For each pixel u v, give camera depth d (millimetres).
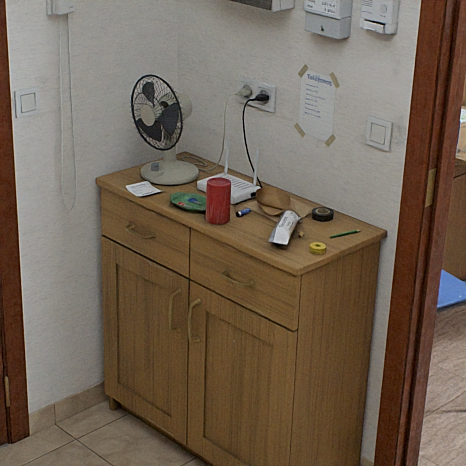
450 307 3490
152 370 3393
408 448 3237
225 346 3093
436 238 2964
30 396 3462
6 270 3218
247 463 3168
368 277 3028
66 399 3571
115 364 3523
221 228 2981
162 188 3235
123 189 3218
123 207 3255
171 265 3160
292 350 2880
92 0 3138
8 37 2975
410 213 2921
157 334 3320
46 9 3030
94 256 3466
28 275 3296
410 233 2940
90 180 3352
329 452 3178
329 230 2991
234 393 3123
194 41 3371
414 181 2881
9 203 3147
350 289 2983
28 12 2996
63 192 3259
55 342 3464
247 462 3167
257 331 2961
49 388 3510
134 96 3370
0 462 3374
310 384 2991
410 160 2872
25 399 3438
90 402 3657
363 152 2995
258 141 3285
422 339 3087
